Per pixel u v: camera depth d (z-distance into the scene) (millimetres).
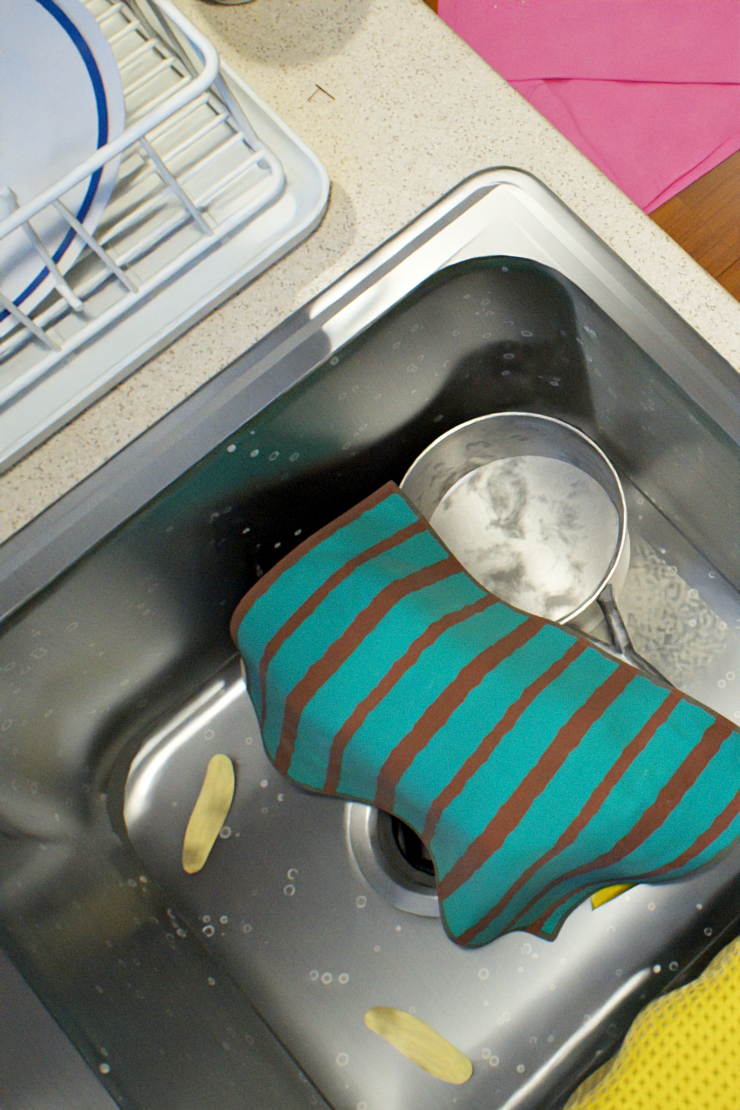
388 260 794
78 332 746
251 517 827
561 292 808
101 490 749
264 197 774
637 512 951
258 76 839
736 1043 650
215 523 804
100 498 748
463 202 807
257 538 848
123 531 750
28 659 764
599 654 844
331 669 796
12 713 783
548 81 1896
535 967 859
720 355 777
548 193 809
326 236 803
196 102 791
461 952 862
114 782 884
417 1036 845
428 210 805
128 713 881
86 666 810
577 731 796
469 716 793
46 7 627
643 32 1913
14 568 735
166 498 757
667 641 926
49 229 716
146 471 753
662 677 840
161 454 757
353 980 856
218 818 887
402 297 789
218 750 902
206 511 789
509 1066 840
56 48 647
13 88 656
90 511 746
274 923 867
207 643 892
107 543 747
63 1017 670
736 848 882
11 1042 659
